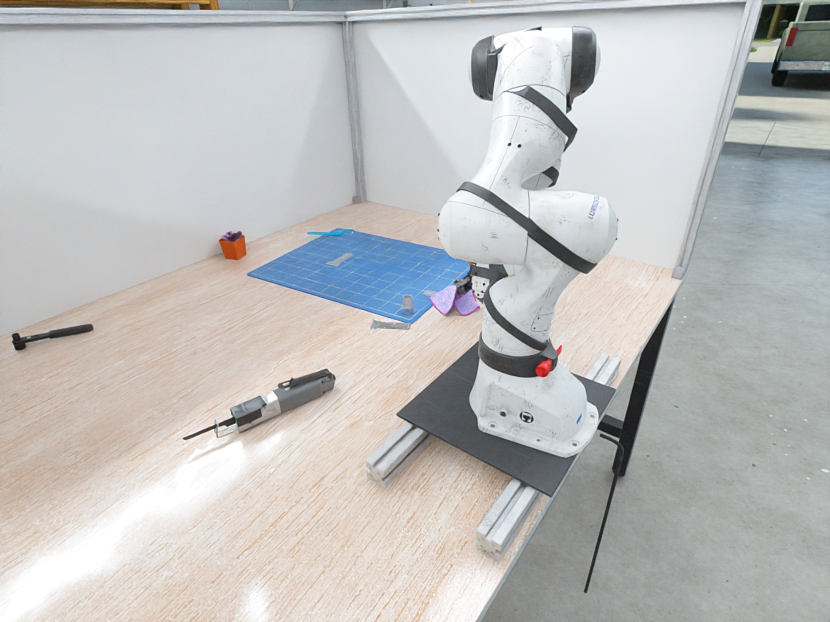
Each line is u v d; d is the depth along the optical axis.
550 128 0.675
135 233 1.387
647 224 1.415
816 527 1.593
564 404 0.760
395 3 3.227
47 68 1.124
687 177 1.301
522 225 0.652
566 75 0.781
